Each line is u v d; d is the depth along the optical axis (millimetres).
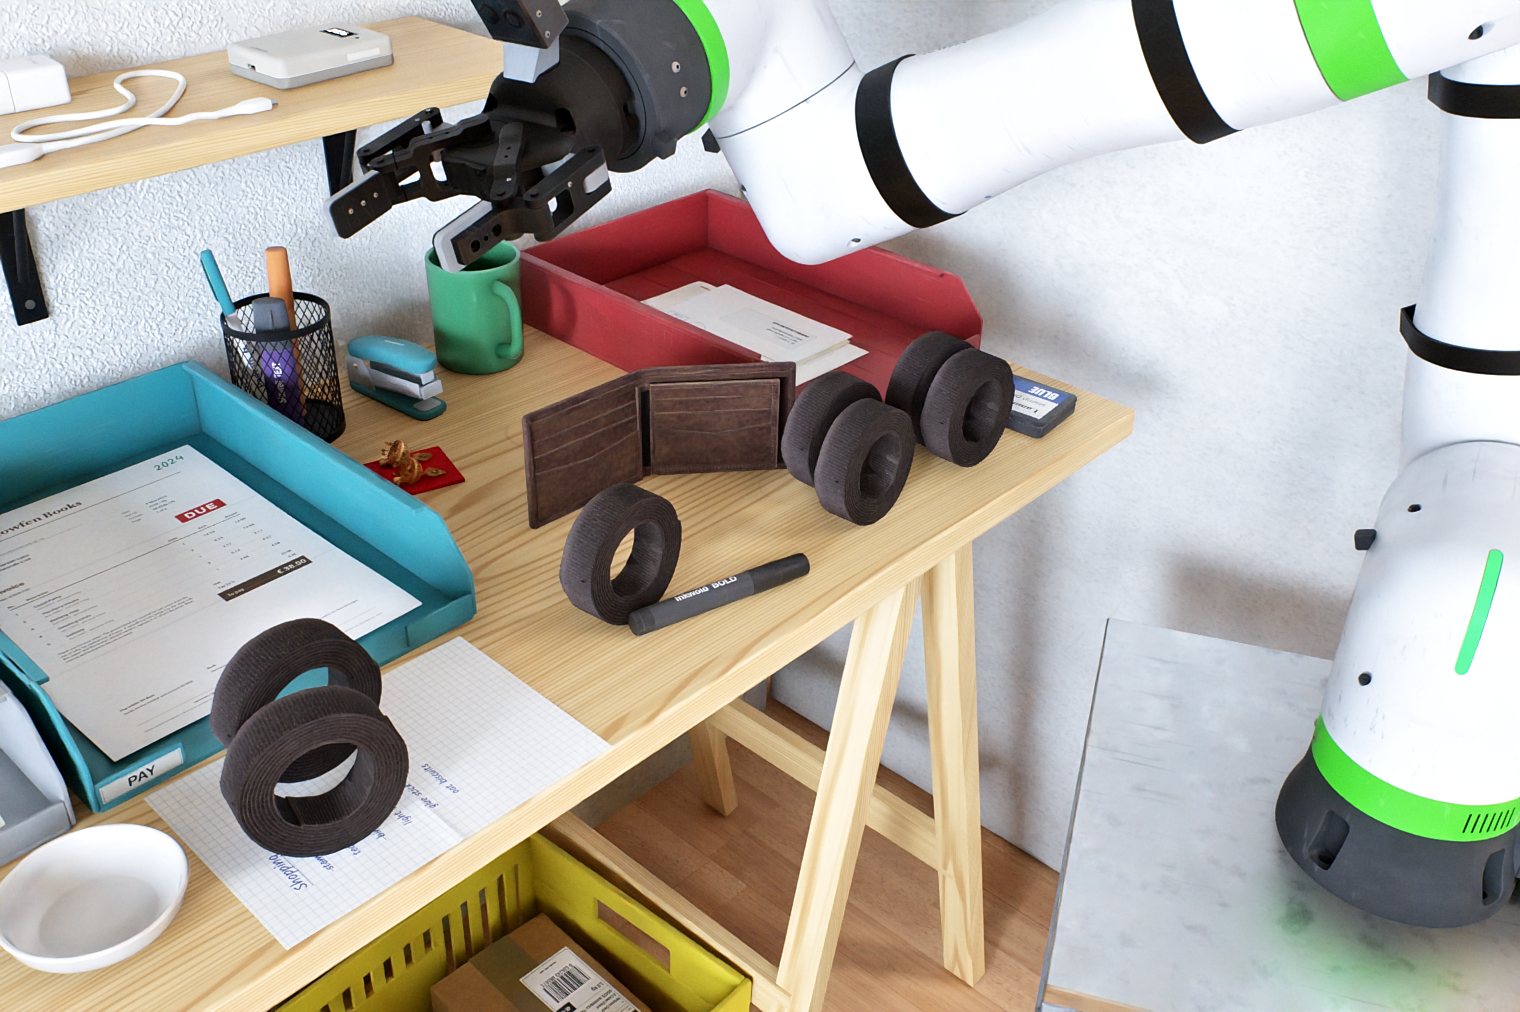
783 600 961
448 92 1022
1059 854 1718
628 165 855
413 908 750
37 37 974
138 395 1071
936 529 1042
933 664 1285
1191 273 1317
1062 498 1516
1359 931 917
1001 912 1685
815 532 1034
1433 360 966
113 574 952
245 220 1139
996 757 1731
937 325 1315
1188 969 886
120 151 870
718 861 1740
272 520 1013
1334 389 1264
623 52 799
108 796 771
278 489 1053
